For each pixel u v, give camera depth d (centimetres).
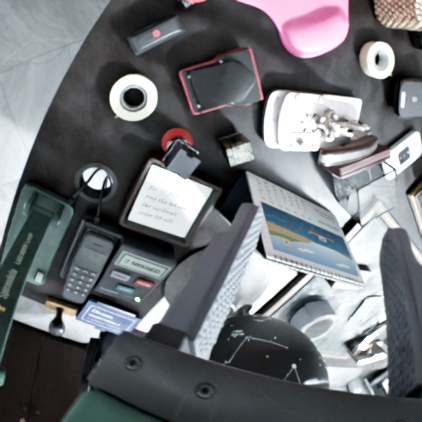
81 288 42.5
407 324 8.5
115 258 40.2
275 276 55.1
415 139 41.9
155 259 41.0
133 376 6.4
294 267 31.8
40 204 35.6
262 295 57.8
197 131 36.3
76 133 33.1
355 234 51.8
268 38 30.8
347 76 35.1
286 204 40.3
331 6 28.6
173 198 38.6
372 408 5.1
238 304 50.4
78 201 38.4
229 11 28.3
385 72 33.5
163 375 6.5
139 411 5.7
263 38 30.8
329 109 34.9
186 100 33.7
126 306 52.3
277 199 39.7
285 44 31.0
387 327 10.5
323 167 41.8
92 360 95.5
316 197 46.2
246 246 13.7
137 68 30.3
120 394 6.0
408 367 7.2
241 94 31.0
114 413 5.4
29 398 117.3
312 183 44.4
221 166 39.8
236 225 14.1
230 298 12.4
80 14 77.8
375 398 5.3
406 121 40.9
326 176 44.2
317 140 37.5
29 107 91.7
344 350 84.6
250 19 29.2
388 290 11.5
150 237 44.2
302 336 33.9
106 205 39.6
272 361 28.6
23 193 34.1
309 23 29.0
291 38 29.9
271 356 29.1
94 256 39.4
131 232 42.0
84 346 175.2
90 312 49.3
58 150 33.7
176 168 30.3
